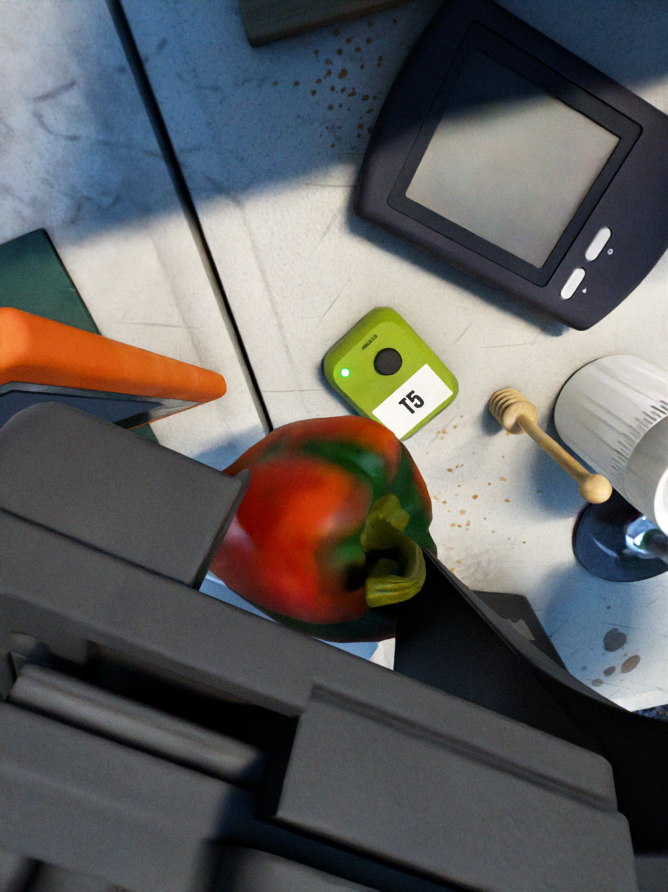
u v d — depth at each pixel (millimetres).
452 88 223
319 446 161
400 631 153
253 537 150
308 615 148
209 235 269
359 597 145
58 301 275
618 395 265
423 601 146
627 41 237
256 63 237
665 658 411
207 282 280
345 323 290
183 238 269
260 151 252
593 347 299
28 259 265
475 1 210
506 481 337
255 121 247
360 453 154
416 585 131
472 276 266
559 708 87
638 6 232
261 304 284
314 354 297
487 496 341
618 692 426
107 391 180
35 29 230
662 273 282
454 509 345
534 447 327
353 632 164
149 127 248
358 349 275
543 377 307
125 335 289
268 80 240
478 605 124
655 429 233
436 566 147
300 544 140
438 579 143
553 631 395
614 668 413
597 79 222
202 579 72
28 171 253
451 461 329
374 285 281
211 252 274
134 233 267
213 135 250
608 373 283
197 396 257
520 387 309
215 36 232
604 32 235
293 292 282
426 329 292
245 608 361
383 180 237
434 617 137
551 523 352
